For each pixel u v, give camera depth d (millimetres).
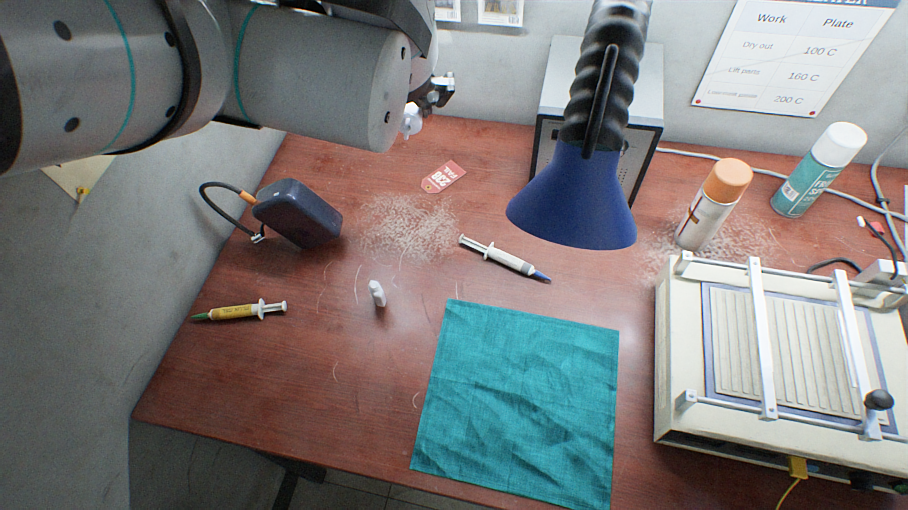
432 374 738
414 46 464
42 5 204
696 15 759
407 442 690
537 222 446
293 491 1384
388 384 736
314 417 716
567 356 742
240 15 383
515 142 984
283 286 837
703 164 926
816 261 805
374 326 788
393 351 763
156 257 738
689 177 912
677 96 883
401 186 940
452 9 799
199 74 299
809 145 906
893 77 771
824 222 844
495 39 870
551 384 721
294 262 861
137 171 679
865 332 644
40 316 576
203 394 744
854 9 700
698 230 781
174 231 766
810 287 692
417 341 770
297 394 736
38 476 606
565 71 751
